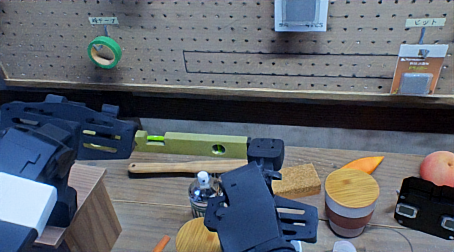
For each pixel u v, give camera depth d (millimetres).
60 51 933
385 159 987
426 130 948
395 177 947
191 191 768
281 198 602
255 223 448
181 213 920
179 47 873
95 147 1086
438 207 787
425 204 796
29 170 402
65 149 442
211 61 925
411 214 824
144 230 896
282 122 1002
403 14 753
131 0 823
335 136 1004
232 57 867
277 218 487
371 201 768
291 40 820
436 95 843
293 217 584
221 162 971
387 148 1001
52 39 916
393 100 863
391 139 981
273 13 790
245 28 859
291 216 585
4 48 954
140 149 1063
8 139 409
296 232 572
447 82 825
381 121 952
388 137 979
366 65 828
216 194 764
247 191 478
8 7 883
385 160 985
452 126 930
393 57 808
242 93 915
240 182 489
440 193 795
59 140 458
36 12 879
